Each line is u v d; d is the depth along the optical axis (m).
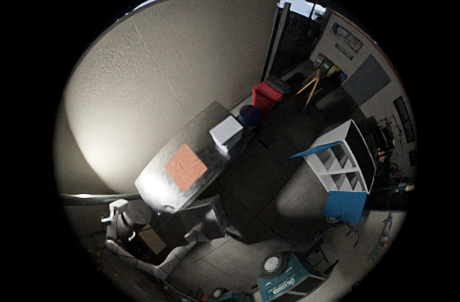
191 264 1.272
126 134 0.715
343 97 2.331
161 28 0.300
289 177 1.728
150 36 0.299
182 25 0.379
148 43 0.335
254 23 0.683
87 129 0.290
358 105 2.313
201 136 0.955
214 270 1.251
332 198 1.421
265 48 1.219
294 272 0.710
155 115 0.903
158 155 0.908
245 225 1.533
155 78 0.619
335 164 1.365
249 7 0.439
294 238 1.436
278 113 2.022
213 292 0.934
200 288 1.037
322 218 1.506
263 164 1.781
